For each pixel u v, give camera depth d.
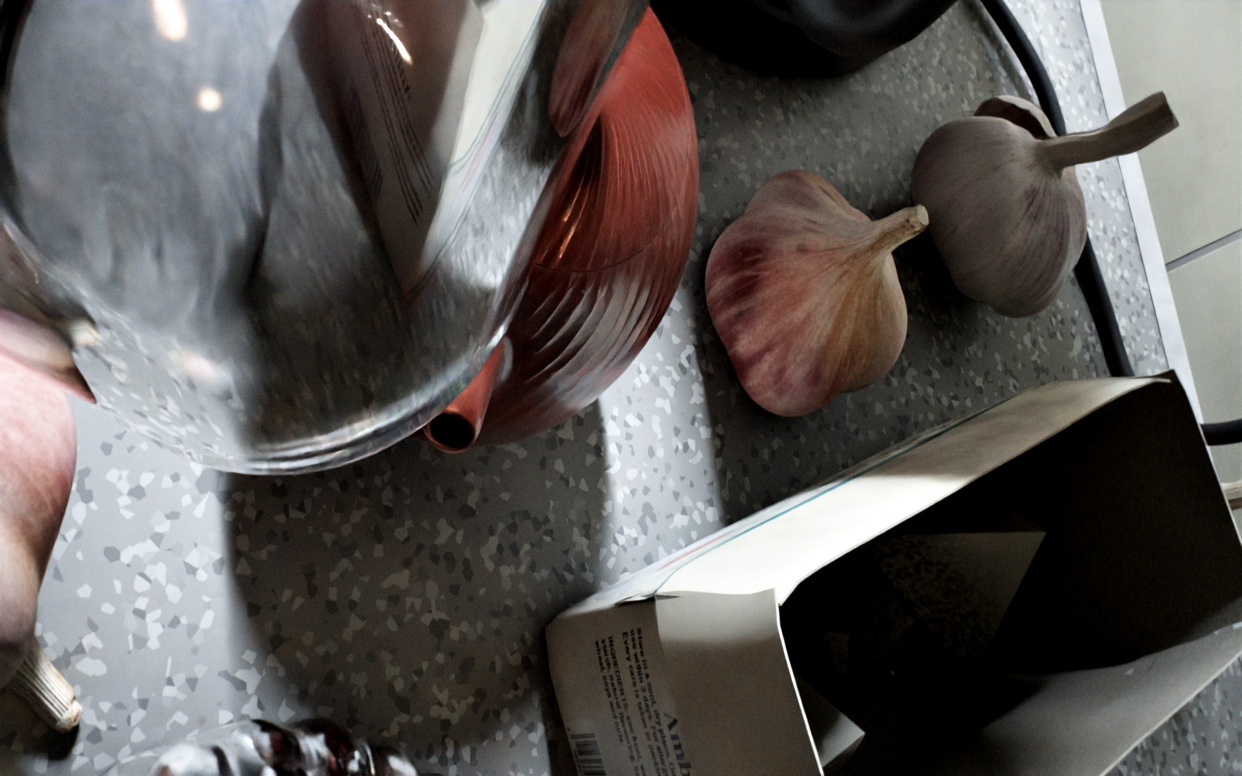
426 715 0.219
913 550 0.257
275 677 0.206
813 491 0.230
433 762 0.217
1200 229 0.366
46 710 0.181
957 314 0.327
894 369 0.308
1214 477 0.237
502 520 0.237
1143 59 0.382
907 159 0.332
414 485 0.229
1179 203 0.372
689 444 0.267
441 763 0.218
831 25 0.221
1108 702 0.248
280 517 0.214
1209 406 0.365
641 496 0.256
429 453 0.232
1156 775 0.322
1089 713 0.247
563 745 0.232
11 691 0.178
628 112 0.178
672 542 0.258
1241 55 0.352
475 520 0.234
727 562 0.192
